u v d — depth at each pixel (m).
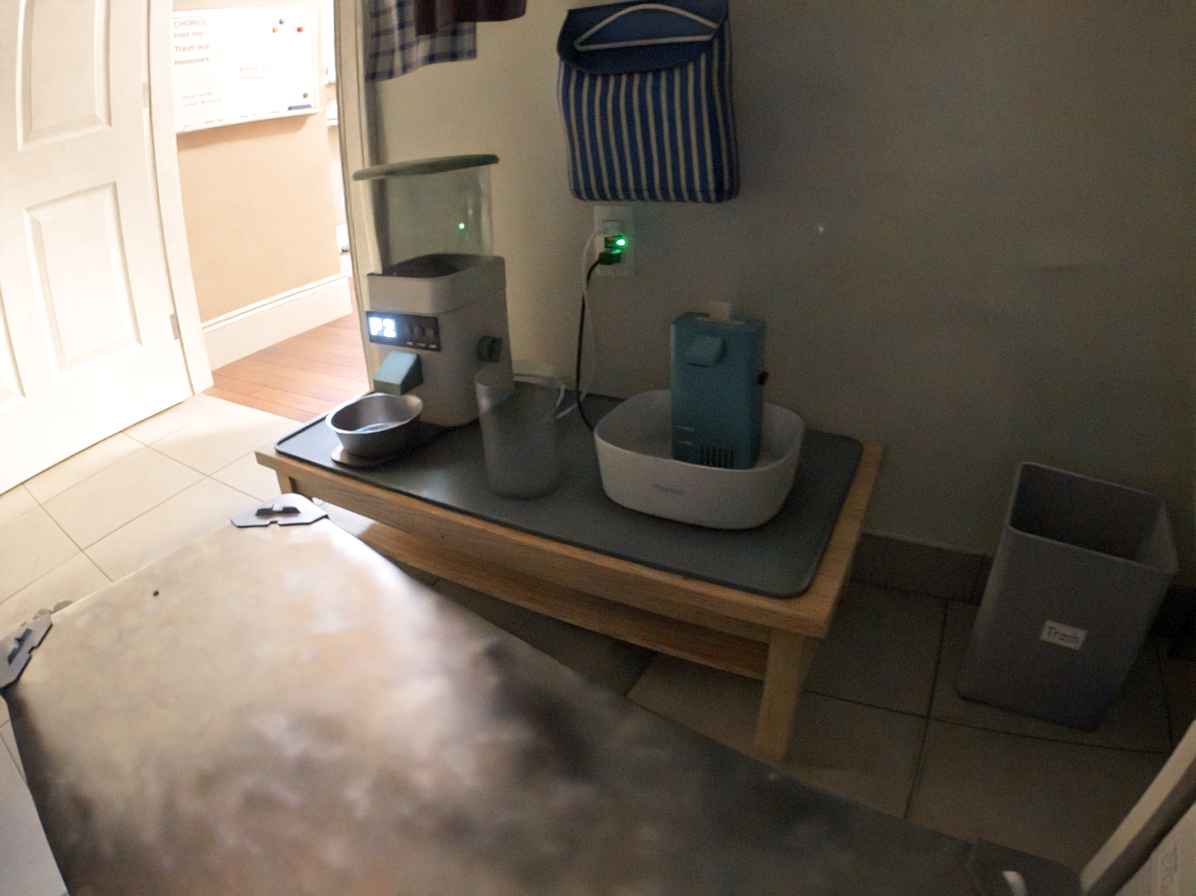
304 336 2.565
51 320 1.461
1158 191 0.647
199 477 1.480
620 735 0.410
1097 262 0.731
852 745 0.771
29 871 0.460
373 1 0.847
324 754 0.385
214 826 0.316
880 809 0.673
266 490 1.421
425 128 1.141
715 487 0.739
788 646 0.684
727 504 0.746
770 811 0.347
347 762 0.381
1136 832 0.428
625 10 0.855
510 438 1.014
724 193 0.882
